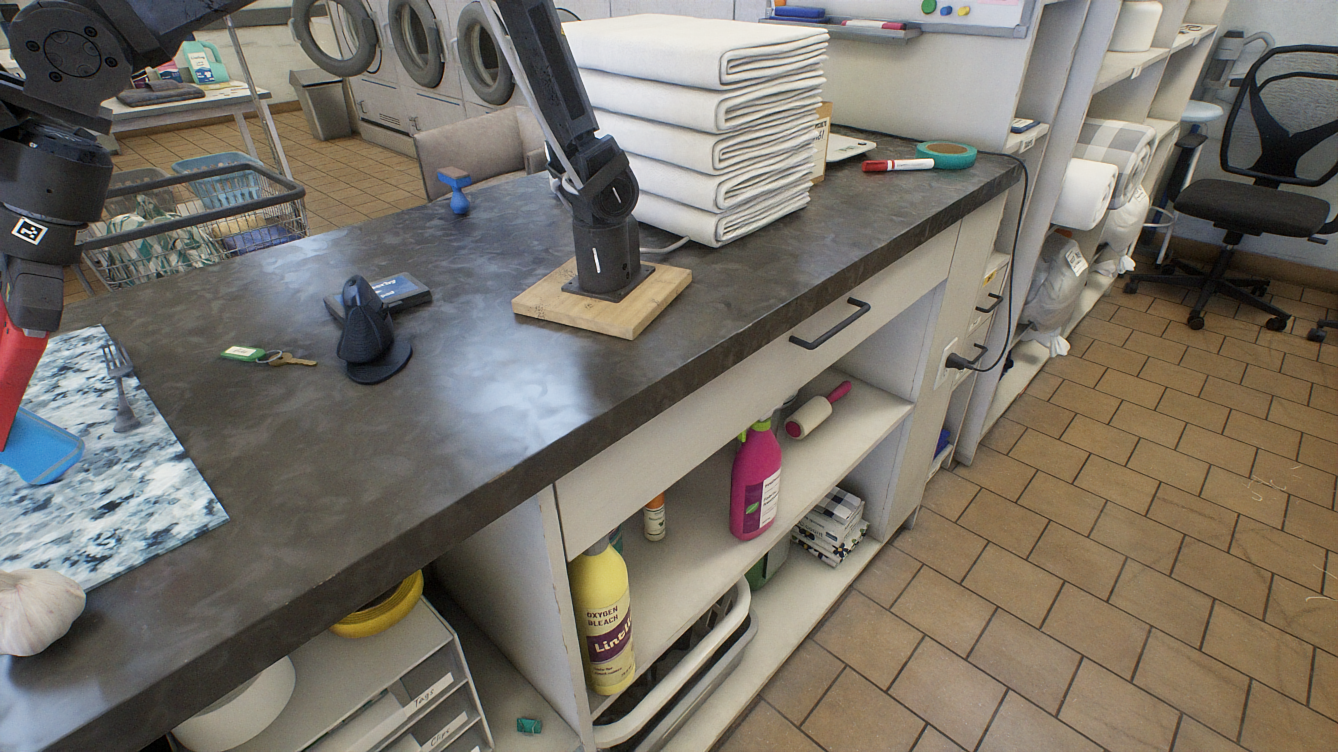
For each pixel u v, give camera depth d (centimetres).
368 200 431.2
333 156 520.1
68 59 41.5
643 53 84.6
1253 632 159.8
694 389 70.8
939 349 139.6
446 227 100.1
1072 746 137.7
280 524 49.4
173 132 590.3
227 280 85.1
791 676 151.3
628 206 71.1
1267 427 225.9
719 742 139.0
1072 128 151.7
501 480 54.1
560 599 69.9
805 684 149.6
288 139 566.0
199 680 41.0
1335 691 147.2
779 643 144.6
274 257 91.2
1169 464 210.5
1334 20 274.6
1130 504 195.9
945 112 135.4
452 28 407.7
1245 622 162.1
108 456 55.6
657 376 65.6
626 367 67.0
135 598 43.9
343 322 73.9
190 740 59.2
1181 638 158.6
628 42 86.1
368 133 552.4
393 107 505.9
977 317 166.8
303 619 45.0
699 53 78.9
